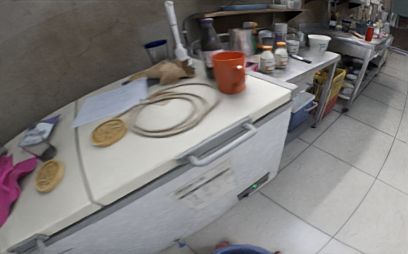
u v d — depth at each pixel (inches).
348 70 81.76
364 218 30.56
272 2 41.19
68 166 11.00
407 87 80.88
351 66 84.13
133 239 15.21
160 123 15.72
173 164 12.93
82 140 13.88
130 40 25.52
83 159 11.85
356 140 52.16
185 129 14.60
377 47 48.09
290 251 26.62
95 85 25.39
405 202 31.10
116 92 21.84
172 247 27.46
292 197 38.51
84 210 8.25
